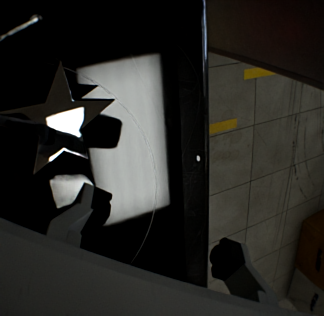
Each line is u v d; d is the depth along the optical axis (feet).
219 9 2.922
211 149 5.506
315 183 7.237
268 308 0.489
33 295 0.322
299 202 7.248
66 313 0.327
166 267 1.089
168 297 0.411
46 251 0.368
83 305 0.344
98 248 0.936
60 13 0.641
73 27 0.666
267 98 5.576
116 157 0.842
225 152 5.664
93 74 0.729
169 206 0.983
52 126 0.647
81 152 0.702
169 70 0.804
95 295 0.361
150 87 0.802
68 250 0.388
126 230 0.952
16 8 0.598
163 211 0.981
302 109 6.068
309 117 6.247
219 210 6.190
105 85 0.752
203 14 0.773
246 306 0.468
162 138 0.877
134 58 0.754
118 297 0.375
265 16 2.437
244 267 0.588
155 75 0.794
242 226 6.686
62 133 0.662
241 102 5.371
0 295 0.302
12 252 0.343
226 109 5.300
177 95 0.838
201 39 0.798
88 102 0.669
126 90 0.779
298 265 8.207
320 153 6.871
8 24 0.605
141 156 0.872
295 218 7.443
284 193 6.856
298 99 5.914
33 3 0.608
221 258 0.618
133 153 0.858
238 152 5.793
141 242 0.996
